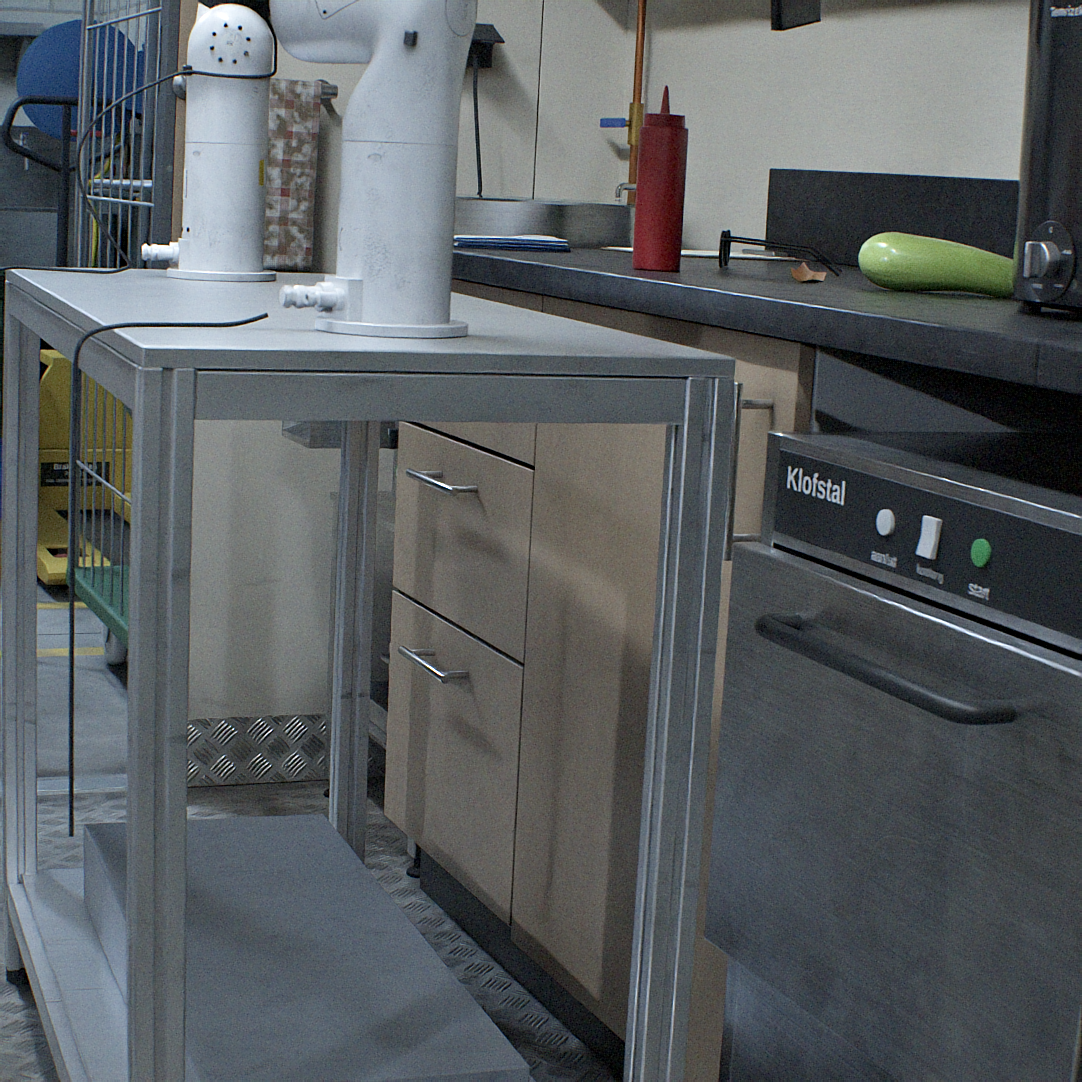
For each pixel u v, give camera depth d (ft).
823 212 9.842
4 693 8.504
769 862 6.254
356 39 5.587
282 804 11.528
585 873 7.985
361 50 5.615
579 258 8.728
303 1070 6.145
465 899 9.719
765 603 6.251
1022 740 5.081
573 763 8.068
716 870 6.566
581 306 7.910
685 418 5.515
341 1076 6.119
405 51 5.497
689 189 11.240
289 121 11.033
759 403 6.576
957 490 5.493
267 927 7.312
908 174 9.290
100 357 5.758
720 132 10.901
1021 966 5.088
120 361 5.406
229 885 7.719
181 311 6.214
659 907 5.750
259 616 11.700
